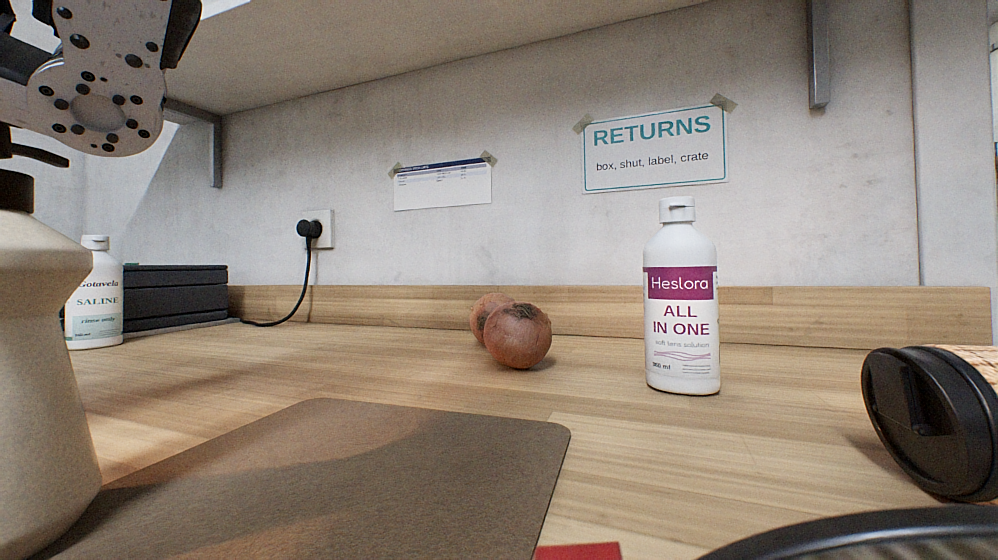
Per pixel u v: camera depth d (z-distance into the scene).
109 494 0.193
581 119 0.636
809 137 0.524
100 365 0.472
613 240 0.615
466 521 0.168
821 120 0.519
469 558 0.147
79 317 0.565
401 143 0.764
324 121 0.838
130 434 0.269
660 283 0.336
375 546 0.154
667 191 0.587
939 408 0.173
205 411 0.311
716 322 0.328
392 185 0.771
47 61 0.233
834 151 0.514
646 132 0.598
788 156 0.532
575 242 0.637
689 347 0.324
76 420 0.168
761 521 0.168
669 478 0.203
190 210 0.999
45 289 0.157
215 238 0.962
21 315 0.153
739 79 0.555
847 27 0.511
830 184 0.515
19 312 0.152
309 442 0.247
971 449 0.158
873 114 0.499
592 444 0.242
